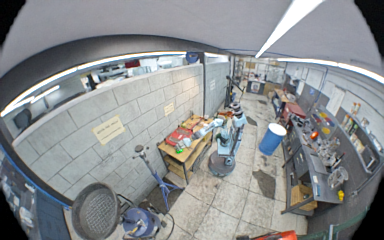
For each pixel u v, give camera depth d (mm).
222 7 419
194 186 1779
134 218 803
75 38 360
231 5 381
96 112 720
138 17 461
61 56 337
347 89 562
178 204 1489
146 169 1466
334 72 860
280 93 3629
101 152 816
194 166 1974
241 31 878
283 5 230
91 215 395
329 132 1017
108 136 865
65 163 491
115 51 693
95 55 563
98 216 409
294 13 173
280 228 803
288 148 1947
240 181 1755
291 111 2269
